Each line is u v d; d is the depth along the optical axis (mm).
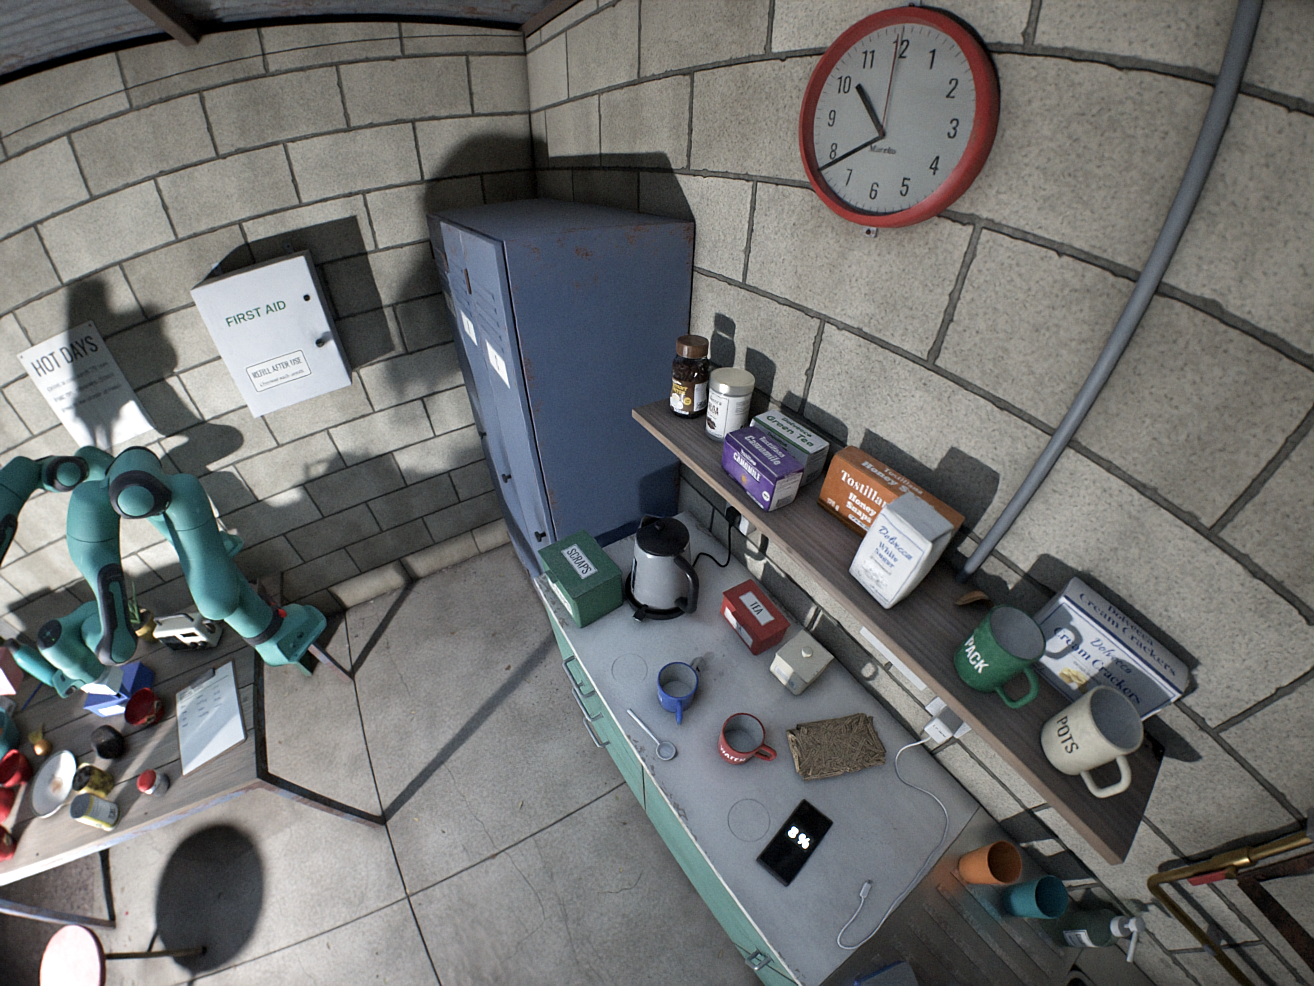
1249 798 274
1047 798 372
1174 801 365
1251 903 249
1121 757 317
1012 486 502
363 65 864
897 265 524
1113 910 451
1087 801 350
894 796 724
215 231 901
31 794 546
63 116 460
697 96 660
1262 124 148
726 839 682
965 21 301
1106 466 389
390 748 1516
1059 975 431
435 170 1176
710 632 1016
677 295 905
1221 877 266
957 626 542
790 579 1016
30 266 587
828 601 923
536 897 1179
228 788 752
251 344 1051
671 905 1182
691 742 820
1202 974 290
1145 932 393
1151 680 346
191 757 778
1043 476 446
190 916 880
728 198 720
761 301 766
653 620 1038
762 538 1055
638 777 1020
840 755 775
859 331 621
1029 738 416
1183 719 353
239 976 792
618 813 1412
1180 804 357
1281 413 221
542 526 1170
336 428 1497
